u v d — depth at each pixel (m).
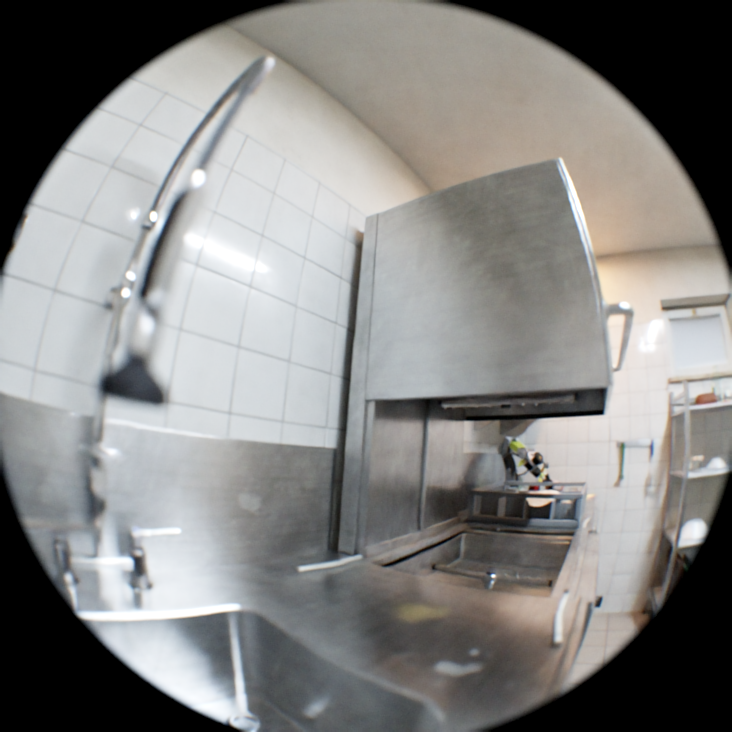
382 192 1.289
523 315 0.677
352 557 0.780
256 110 0.786
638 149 0.933
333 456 0.920
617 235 1.655
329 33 0.739
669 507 1.288
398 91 1.035
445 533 1.113
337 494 0.950
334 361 0.989
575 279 0.606
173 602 0.392
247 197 0.772
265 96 0.810
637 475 1.531
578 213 0.613
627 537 1.455
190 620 0.376
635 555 1.370
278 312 0.843
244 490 0.693
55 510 0.353
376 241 1.017
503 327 0.703
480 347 0.731
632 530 1.446
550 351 0.624
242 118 0.748
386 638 0.401
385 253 0.980
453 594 0.573
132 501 0.488
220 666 0.383
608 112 0.818
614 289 1.852
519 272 0.698
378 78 0.971
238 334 0.747
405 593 0.587
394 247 0.962
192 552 0.565
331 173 1.047
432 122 1.192
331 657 0.338
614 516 1.564
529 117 1.031
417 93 1.034
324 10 0.624
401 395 0.842
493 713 0.193
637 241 1.632
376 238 1.030
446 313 0.806
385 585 0.630
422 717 0.229
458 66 0.854
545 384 0.619
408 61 0.868
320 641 0.379
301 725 0.326
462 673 0.290
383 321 0.929
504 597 0.530
